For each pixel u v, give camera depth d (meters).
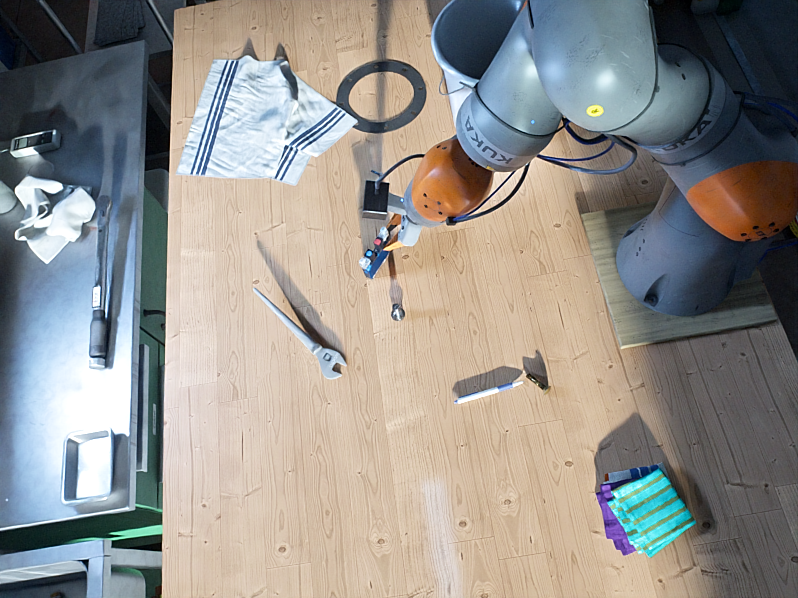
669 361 1.255
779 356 1.232
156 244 1.707
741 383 1.220
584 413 1.233
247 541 1.208
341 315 1.381
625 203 1.413
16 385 1.386
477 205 1.060
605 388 1.248
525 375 1.278
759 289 1.276
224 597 1.170
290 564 1.181
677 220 1.121
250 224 1.508
